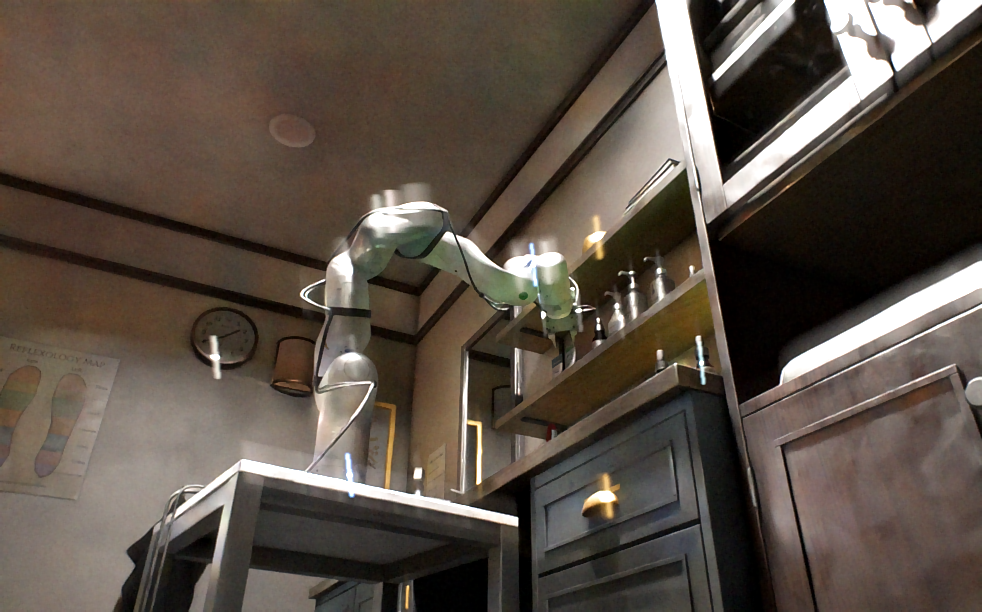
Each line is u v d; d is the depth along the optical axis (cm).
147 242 344.2
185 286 341.9
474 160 317.6
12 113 294.3
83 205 337.0
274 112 293.6
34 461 280.8
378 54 268.7
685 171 173.0
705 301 163.5
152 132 303.3
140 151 313.1
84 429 294.3
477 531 114.2
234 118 296.4
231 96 286.3
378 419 358.2
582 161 264.2
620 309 199.5
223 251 361.0
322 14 253.9
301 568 133.8
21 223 320.4
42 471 280.5
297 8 251.9
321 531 122.0
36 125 300.0
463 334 330.1
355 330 137.2
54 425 289.8
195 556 123.6
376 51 267.5
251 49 266.8
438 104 289.7
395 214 146.2
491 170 323.2
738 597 90.1
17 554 265.1
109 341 315.3
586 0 249.0
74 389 299.4
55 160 318.1
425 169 322.7
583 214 253.4
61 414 292.8
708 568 91.9
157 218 350.5
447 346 345.4
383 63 272.3
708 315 168.9
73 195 335.8
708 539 93.1
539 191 286.5
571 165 268.4
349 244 371.5
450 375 332.3
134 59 270.8
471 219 352.8
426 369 364.9
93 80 279.5
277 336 353.9
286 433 333.7
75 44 265.0
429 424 341.5
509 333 241.9
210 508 100.6
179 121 297.9
